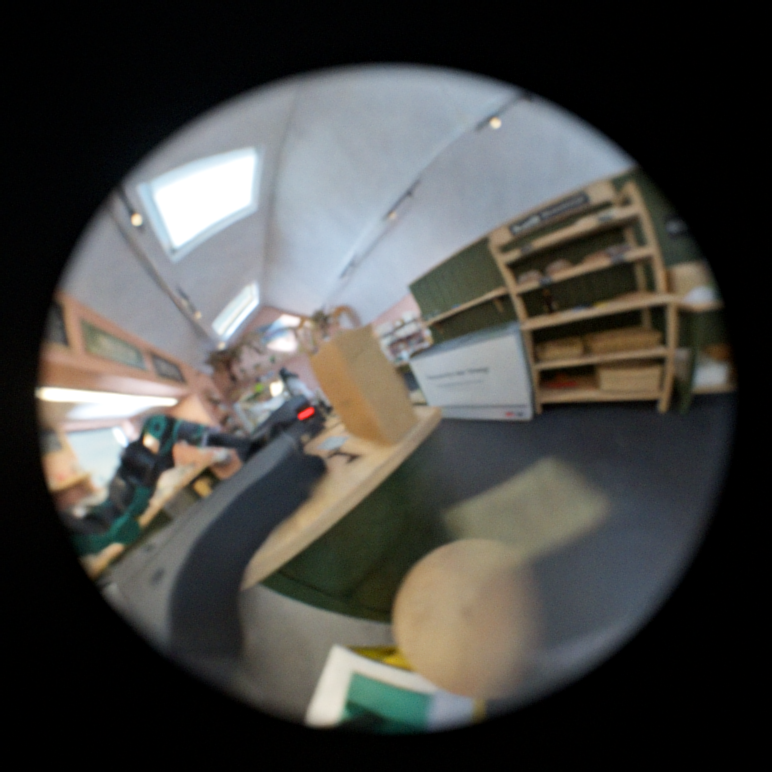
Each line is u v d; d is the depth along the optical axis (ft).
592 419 2.808
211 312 8.271
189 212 2.404
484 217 6.349
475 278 4.665
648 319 1.542
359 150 3.322
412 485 1.311
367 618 0.901
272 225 7.004
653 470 1.046
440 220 7.225
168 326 5.092
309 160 3.502
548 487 2.333
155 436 0.547
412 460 1.319
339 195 5.761
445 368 5.296
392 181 5.013
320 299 16.410
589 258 1.879
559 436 3.122
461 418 6.211
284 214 6.416
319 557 0.809
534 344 4.400
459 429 0.165
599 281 2.157
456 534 1.776
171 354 6.307
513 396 4.075
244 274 9.046
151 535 1.755
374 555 1.050
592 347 2.529
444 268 5.144
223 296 8.484
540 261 2.996
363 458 1.177
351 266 11.573
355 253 10.210
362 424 1.321
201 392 9.195
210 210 3.141
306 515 0.807
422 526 1.380
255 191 4.068
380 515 1.110
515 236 2.967
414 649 0.373
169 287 3.734
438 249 9.609
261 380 16.529
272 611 1.690
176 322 5.546
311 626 1.430
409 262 11.236
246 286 10.454
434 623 0.491
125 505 0.283
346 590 0.870
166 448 0.589
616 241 1.308
